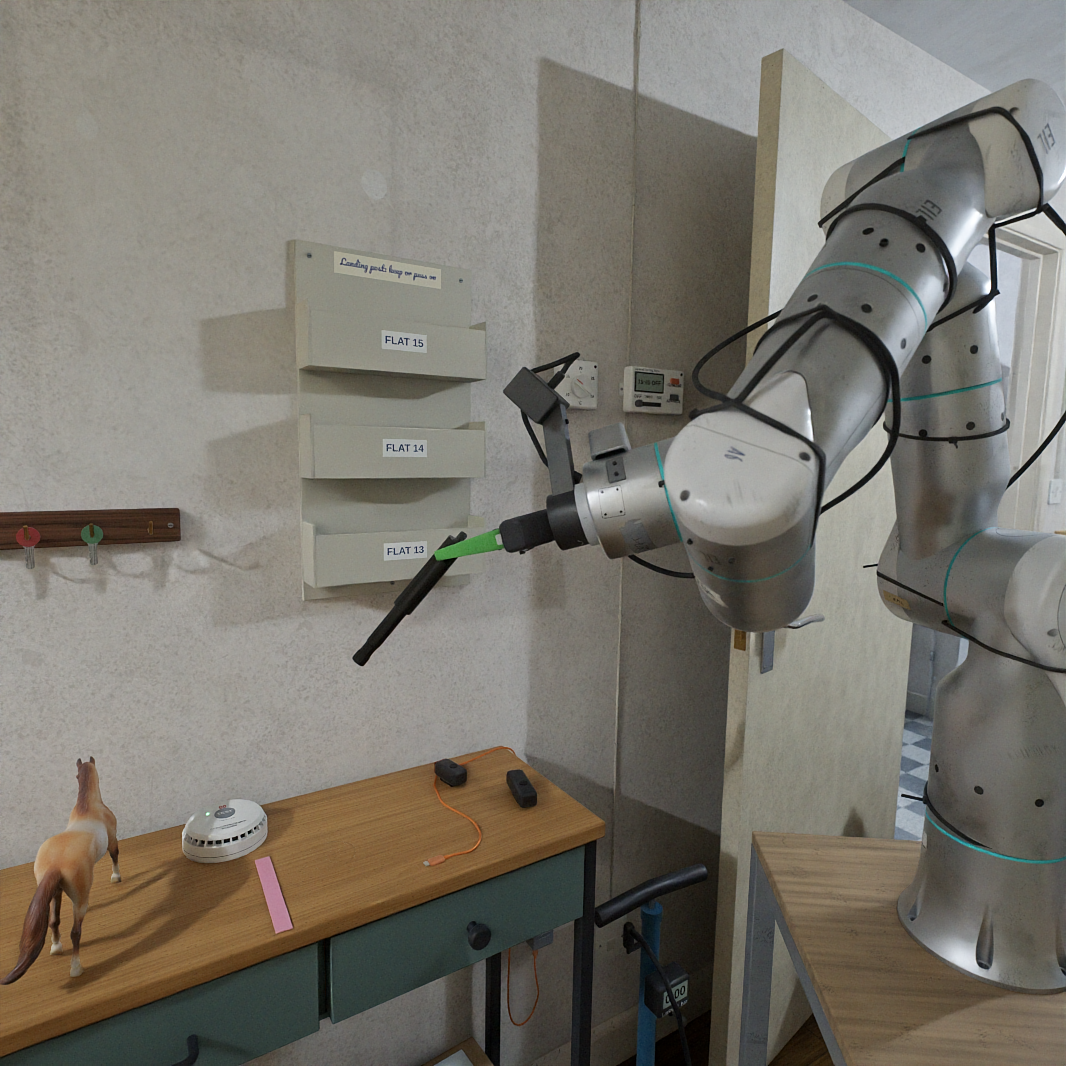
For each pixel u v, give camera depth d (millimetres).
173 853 875
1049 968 637
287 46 927
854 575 1523
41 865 662
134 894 794
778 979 1464
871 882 792
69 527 843
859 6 1530
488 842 911
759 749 1302
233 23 890
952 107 1786
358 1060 1157
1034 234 2070
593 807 1380
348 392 1015
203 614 949
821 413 463
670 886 1168
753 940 886
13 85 780
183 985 682
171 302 887
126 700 910
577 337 1233
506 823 959
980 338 631
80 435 851
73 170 818
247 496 963
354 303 1005
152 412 889
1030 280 2253
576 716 1330
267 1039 741
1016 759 628
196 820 887
